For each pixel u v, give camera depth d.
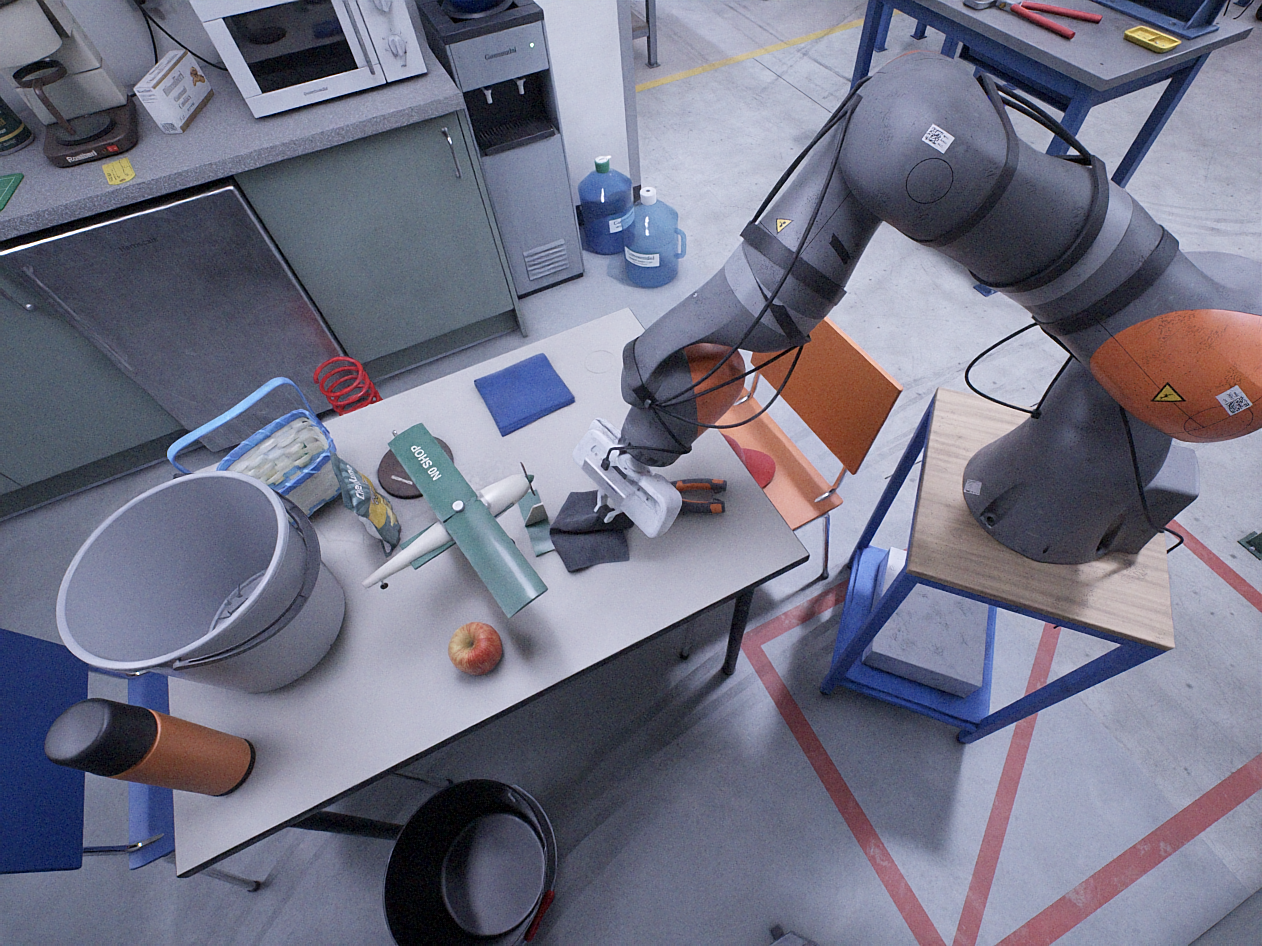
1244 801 1.403
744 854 1.398
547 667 0.922
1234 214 2.568
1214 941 1.227
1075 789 1.434
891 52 3.549
